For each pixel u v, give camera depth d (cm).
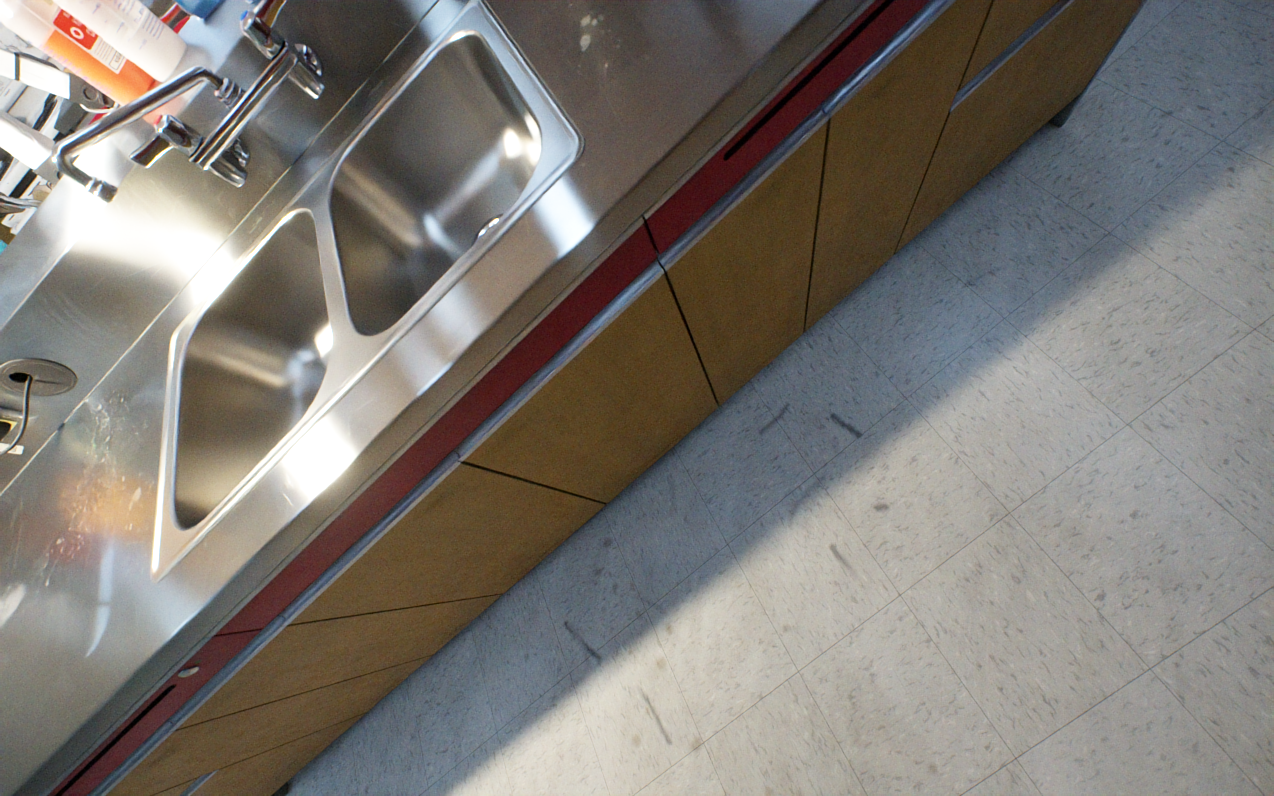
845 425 111.1
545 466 81.9
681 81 44.9
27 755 57.6
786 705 99.1
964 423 101.0
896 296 115.2
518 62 58.0
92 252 71.9
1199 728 74.7
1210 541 80.4
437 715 133.8
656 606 116.9
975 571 92.6
